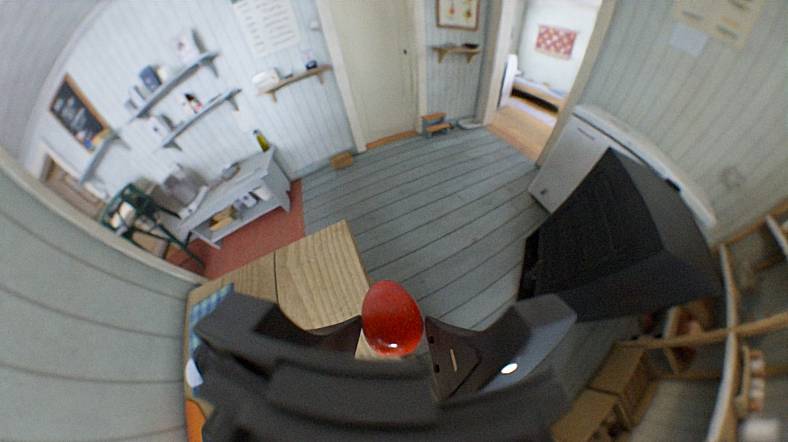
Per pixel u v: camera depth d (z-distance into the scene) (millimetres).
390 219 1262
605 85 513
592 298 372
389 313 108
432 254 1068
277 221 1392
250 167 1136
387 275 1022
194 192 936
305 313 212
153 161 669
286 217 1405
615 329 488
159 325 128
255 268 262
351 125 1537
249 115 1011
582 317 502
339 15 789
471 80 1584
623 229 249
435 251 1077
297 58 880
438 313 853
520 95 3030
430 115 1757
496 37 1048
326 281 240
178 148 776
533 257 926
